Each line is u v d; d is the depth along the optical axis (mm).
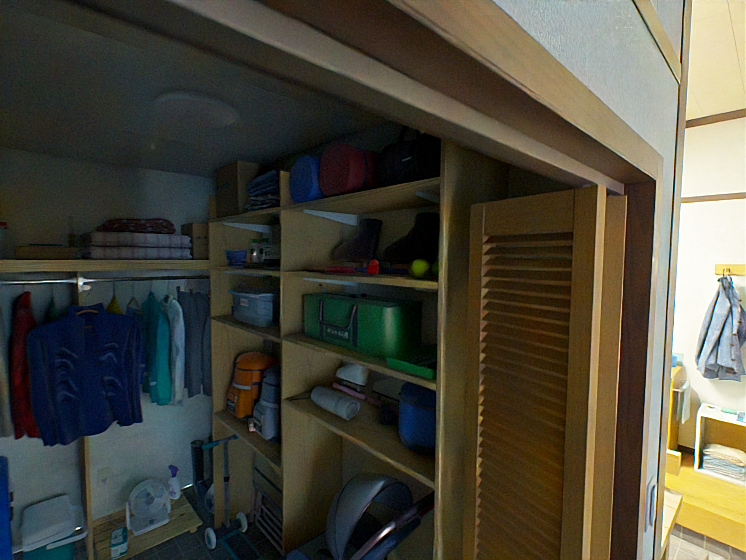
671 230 987
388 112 366
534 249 814
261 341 2669
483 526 956
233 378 2542
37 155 2277
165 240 2414
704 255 2913
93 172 2466
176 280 2841
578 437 724
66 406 1945
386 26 269
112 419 2098
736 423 2594
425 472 1169
